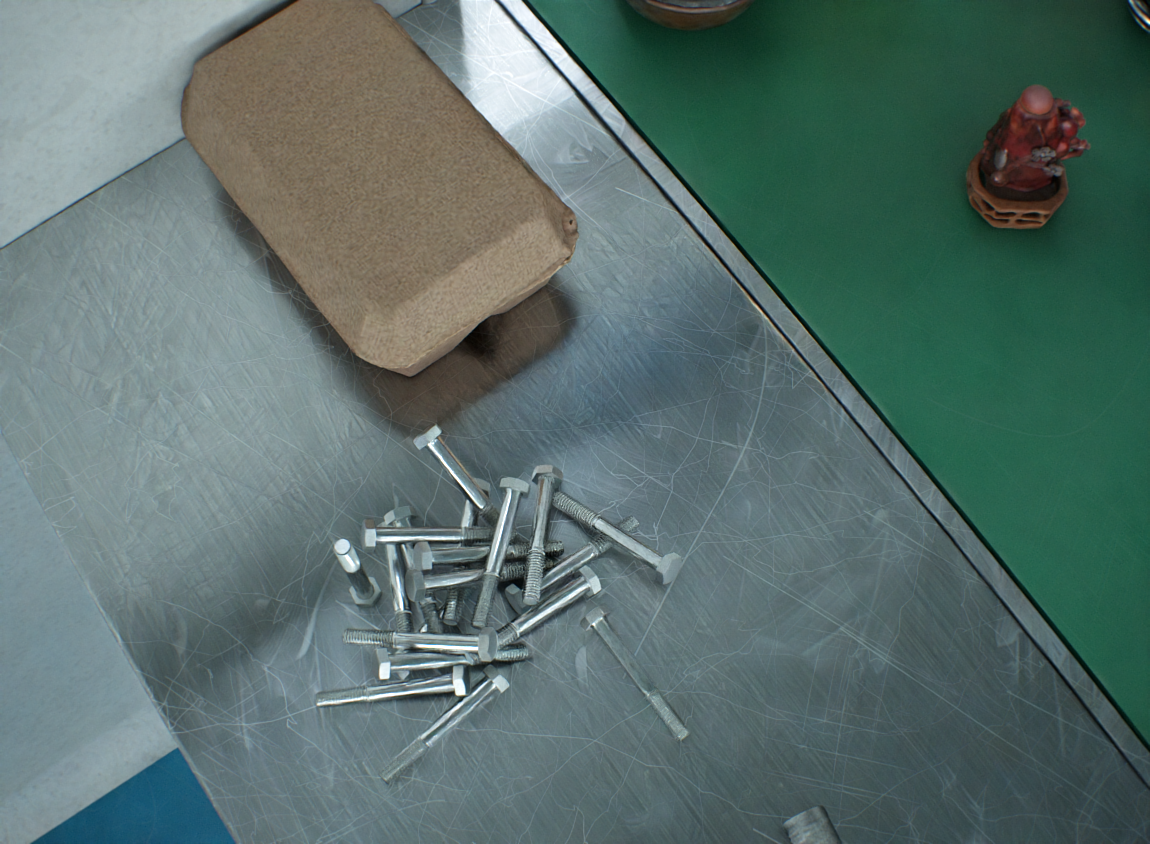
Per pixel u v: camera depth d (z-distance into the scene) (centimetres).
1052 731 62.8
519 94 75.7
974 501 66.7
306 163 66.0
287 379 69.6
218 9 68.9
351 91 67.5
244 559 66.2
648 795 62.0
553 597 63.9
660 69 76.0
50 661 116.1
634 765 62.5
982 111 75.0
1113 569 65.4
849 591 65.4
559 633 64.8
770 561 66.0
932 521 66.6
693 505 67.0
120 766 138.6
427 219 64.8
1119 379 69.0
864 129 74.5
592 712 63.4
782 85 75.6
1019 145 67.2
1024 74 75.9
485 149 66.2
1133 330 70.1
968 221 72.4
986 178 71.5
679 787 62.2
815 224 72.4
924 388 68.9
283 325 70.7
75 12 63.1
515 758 62.7
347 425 68.7
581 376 69.5
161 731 139.6
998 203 70.6
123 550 66.4
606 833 61.4
